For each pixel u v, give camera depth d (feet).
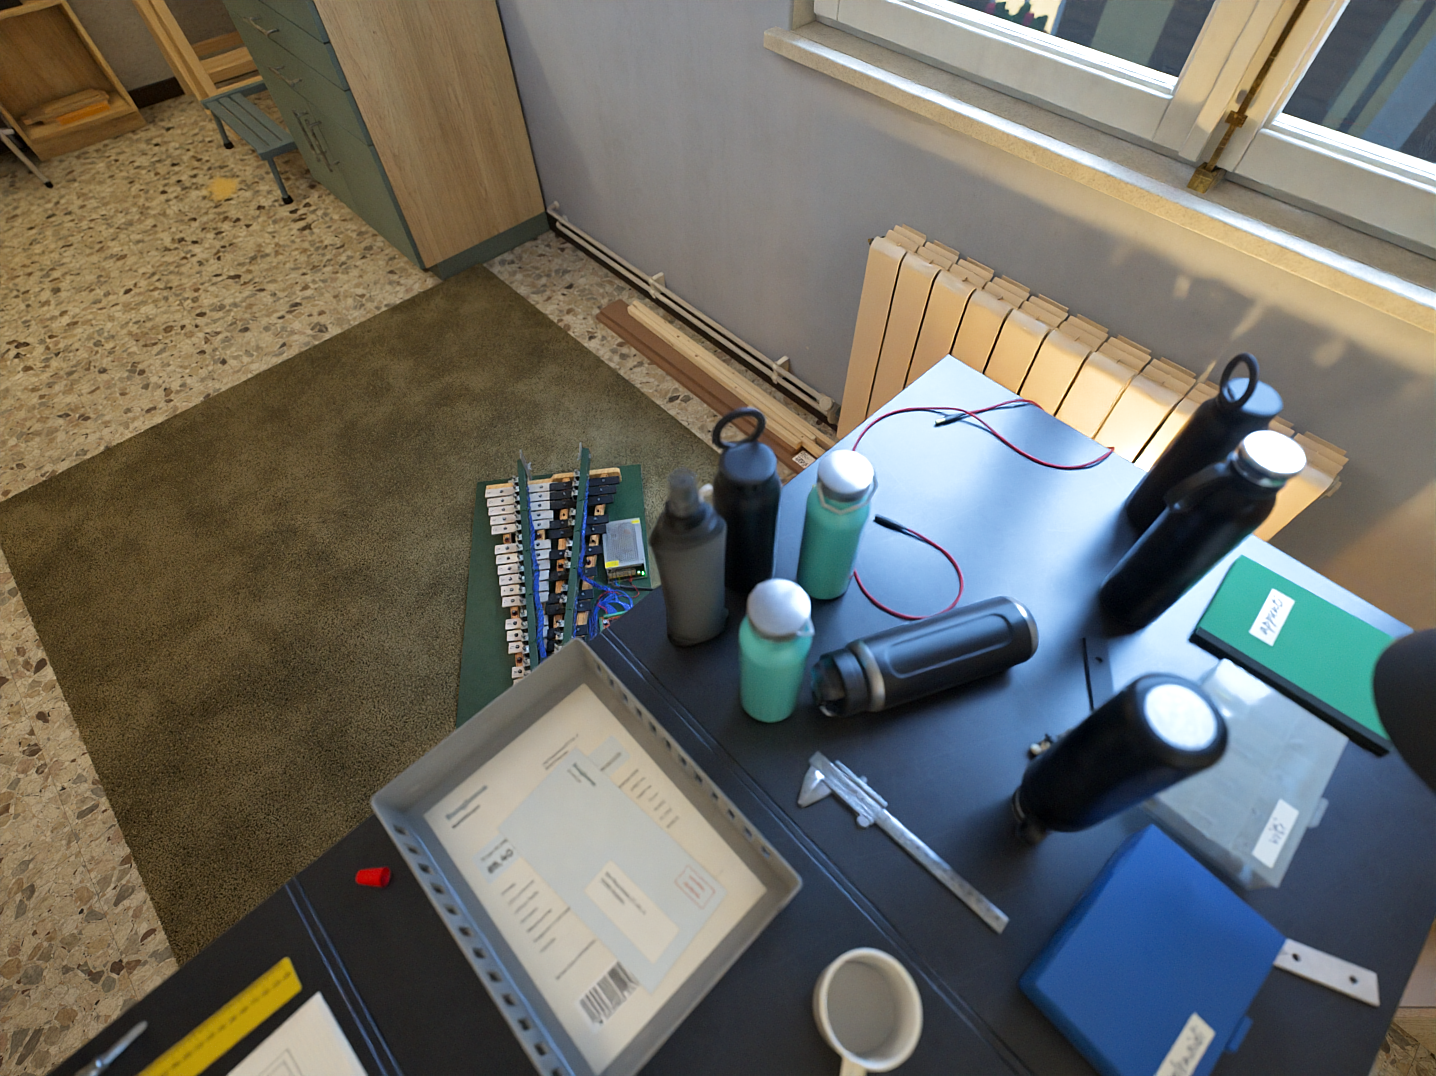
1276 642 2.678
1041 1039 2.019
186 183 9.427
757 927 2.173
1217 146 3.291
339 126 6.977
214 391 7.155
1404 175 2.934
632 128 6.373
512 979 2.105
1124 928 2.032
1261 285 3.440
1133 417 3.915
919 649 2.412
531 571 5.465
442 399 6.999
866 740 2.516
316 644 5.478
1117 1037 1.888
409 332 7.584
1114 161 3.608
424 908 2.229
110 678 5.337
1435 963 3.838
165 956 4.332
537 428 6.746
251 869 4.572
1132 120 3.514
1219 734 1.580
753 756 2.489
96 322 7.799
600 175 7.221
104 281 8.222
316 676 5.334
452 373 7.209
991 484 3.170
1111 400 3.954
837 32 4.545
